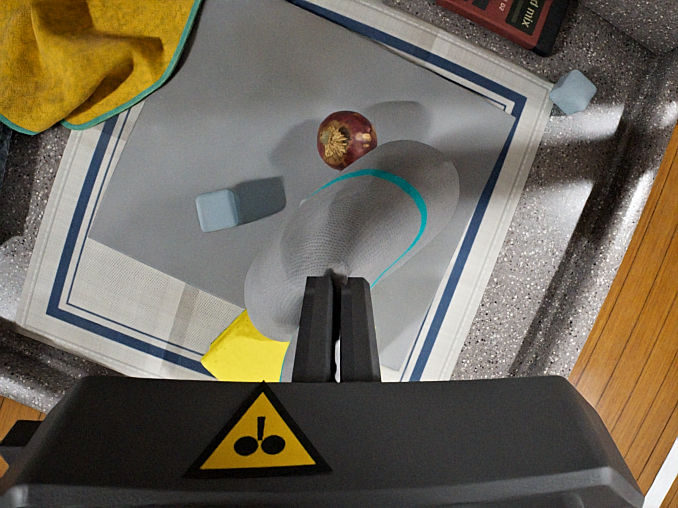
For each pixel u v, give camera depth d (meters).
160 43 0.288
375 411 0.073
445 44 0.331
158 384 0.071
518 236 0.355
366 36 0.319
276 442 0.064
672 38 0.331
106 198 0.292
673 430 1.525
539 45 0.331
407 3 0.323
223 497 0.056
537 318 0.365
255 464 0.061
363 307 0.122
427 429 0.071
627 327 1.438
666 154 1.412
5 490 0.053
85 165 0.289
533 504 0.062
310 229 0.176
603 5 0.335
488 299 0.355
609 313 1.419
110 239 0.295
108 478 0.054
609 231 0.342
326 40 0.311
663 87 0.343
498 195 0.349
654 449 1.515
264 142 0.310
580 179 0.361
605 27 0.355
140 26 0.285
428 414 0.073
